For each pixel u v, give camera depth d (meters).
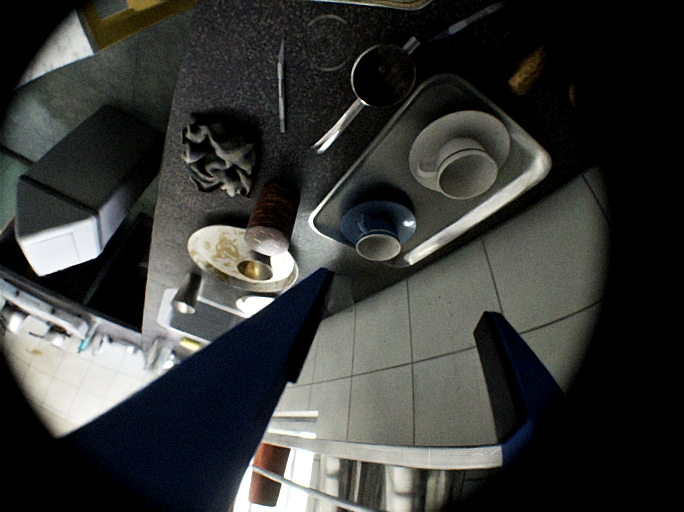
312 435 0.834
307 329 0.057
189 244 0.670
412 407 0.481
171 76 1.191
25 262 1.841
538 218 0.415
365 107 0.367
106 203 1.110
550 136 0.337
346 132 0.401
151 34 1.052
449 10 0.261
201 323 1.419
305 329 0.057
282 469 0.445
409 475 0.171
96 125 1.249
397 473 0.177
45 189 0.984
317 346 0.895
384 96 0.336
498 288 0.435
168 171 0.523
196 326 1.401
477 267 0.491
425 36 0.288
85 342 1.481
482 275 0.474
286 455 0.460
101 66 1.185
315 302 0.065
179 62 1.136
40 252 0.981
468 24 0.262
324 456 0.260
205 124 0.430
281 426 1.013
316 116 0.390
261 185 0.510
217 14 0.306
